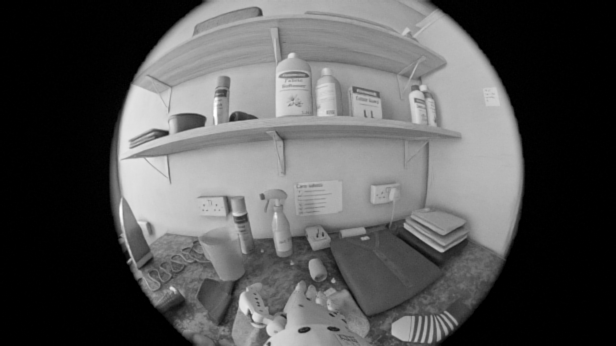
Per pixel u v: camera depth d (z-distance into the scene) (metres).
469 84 0.311
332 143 0.587
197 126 0.369
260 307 0.099
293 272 0.392
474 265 0.236
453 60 0.336
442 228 0.340
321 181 0.601
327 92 0.388
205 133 0.288
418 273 0.276
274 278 0.363
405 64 0.478
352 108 0.439
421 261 0.318
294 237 0.605
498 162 0.257
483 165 0.334
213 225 0.560
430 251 0.352
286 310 0.105
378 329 0.182
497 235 0.234
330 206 0.623
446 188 0.543
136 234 0.239
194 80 0.449
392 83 0.585
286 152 0.566
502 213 0.229
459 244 0.328
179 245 0.441
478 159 0.357
